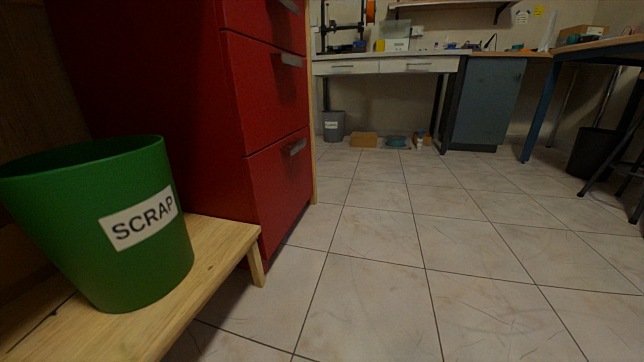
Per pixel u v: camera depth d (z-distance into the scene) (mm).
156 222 284
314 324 463
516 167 1327
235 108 387
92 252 231
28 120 434
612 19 1221
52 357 222
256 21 405
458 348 404
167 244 307
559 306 463
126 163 235
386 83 1988
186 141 453
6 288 280
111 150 341
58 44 441
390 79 1964
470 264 607
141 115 458
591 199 917
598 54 843
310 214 883
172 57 376
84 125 551
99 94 469
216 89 380
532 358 372
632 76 1111
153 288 297
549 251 633
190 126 432
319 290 546
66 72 495
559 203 898
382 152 1688
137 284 278
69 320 270
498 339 412
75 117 528
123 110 468
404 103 2020
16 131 415
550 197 952
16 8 376
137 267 272
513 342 403
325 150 1777
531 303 479
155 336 260
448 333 432
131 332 263
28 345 230
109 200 227
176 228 325
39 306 284
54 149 283
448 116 1472
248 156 435
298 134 686
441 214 856
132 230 255
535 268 576
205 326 458
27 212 188
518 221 790
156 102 430
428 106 1973
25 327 251
